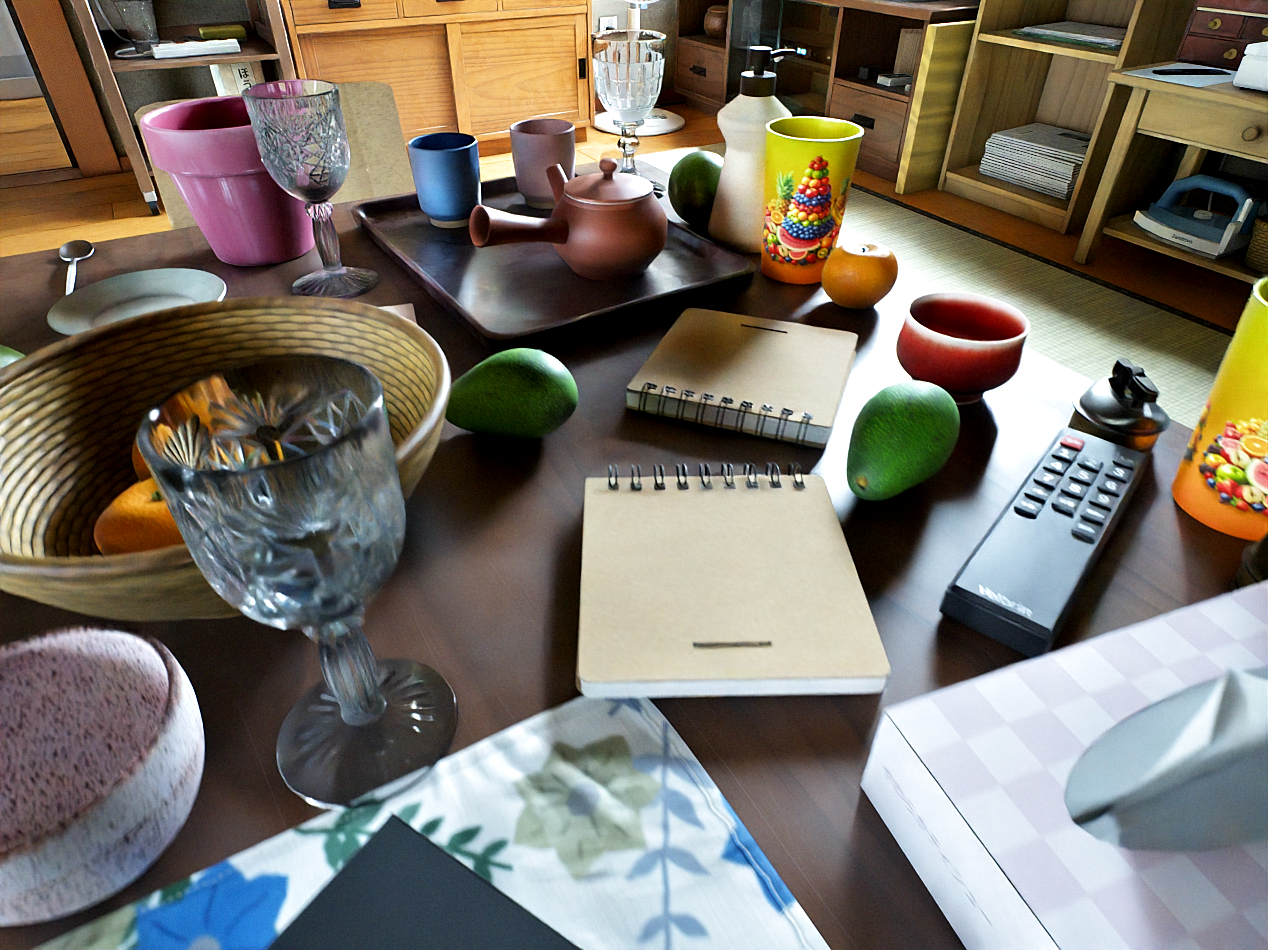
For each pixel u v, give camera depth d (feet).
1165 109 5.239
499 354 1.612
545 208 2.804
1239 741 0.859
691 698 1.161
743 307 2.219
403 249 2.497
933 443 1.451
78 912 0.919
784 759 1.081
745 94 2.306
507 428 1.598
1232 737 0.854
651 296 2.105
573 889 0.938
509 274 2.342
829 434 1.694
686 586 1.273
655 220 2.231
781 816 1.015
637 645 1.176
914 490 1.557
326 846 0.979
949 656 1.225
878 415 1.476
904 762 0.933
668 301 2.141
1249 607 1.086
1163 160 6.686
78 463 1.431
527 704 1.152
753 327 2.013
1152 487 1.567
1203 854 0.811
